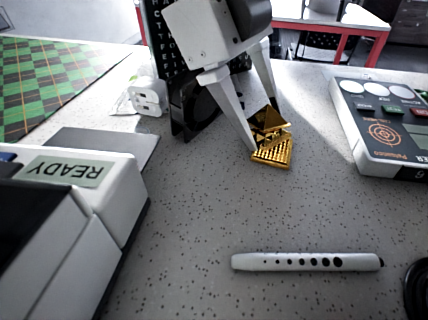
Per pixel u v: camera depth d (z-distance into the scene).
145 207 0.206
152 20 0.311
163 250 0.189
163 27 0.325
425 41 3.458
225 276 0.178
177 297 0.165
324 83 0.459
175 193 0.233
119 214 0.162
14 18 1.392
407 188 0.262
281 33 3.612
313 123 0.348
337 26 0.788
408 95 0.381
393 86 0.404
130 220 0.179
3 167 0.126
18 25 1.418
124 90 0.377
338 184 0.259
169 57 0.354
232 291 0.171
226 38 0.206
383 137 0.285
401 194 0.254
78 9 1.874
